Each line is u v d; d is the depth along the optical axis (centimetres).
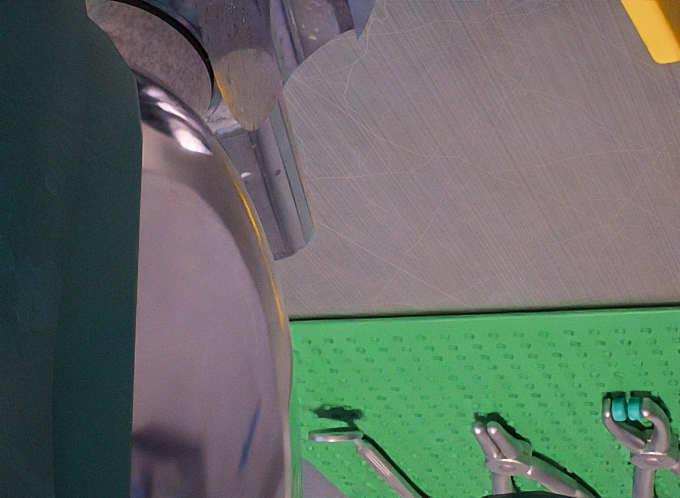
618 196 46.0
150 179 7.8
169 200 7.8
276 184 12.4
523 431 63.3
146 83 8.7
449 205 48.0
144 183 7.8
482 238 49.6
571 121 42.7
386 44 40.7
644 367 55.9
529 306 53.4
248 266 8.2
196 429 7.1
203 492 6.9
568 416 60.8
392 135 44.8
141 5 9.8
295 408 8.3
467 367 58.1
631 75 40.3
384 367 59.4
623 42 39.1
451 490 71.1
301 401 63.6
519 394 59.9
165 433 6.9
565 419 61.5
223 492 7.1
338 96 43.3
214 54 10.2
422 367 58.8
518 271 51.2
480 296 53.3
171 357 7.1
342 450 68.4
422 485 70.7
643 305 52.1
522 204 47.2
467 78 41.6
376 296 54.5
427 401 61.9
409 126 44.2
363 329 56.5
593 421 61.2
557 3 38.1
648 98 41.2
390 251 51.3
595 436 62.6
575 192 46.1
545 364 57.0
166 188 7.9
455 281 52.6
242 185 8.9
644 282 50.6
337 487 73.2
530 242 49.3
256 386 7.7
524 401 60.4
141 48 9.6
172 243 7.6
